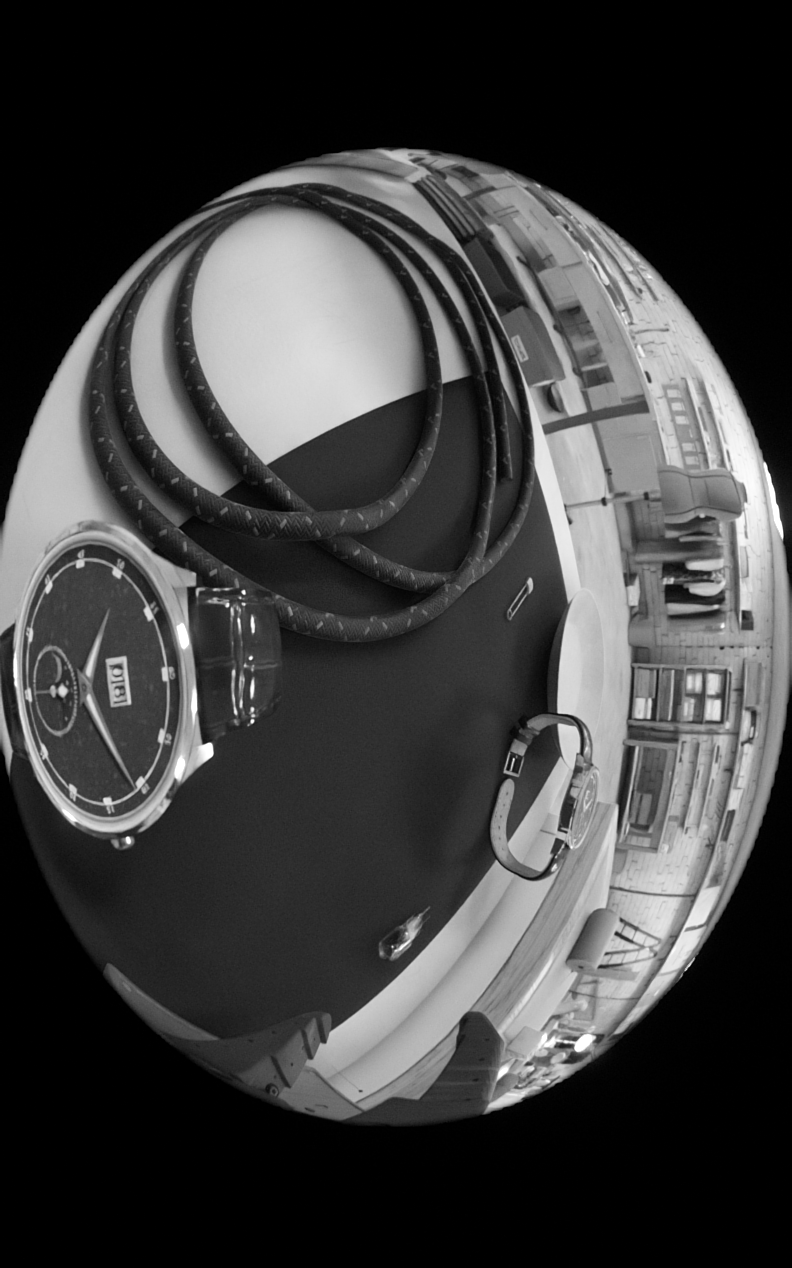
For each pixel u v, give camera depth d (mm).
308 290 118
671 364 1982
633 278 1529
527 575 225
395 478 151
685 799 3011
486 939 200
